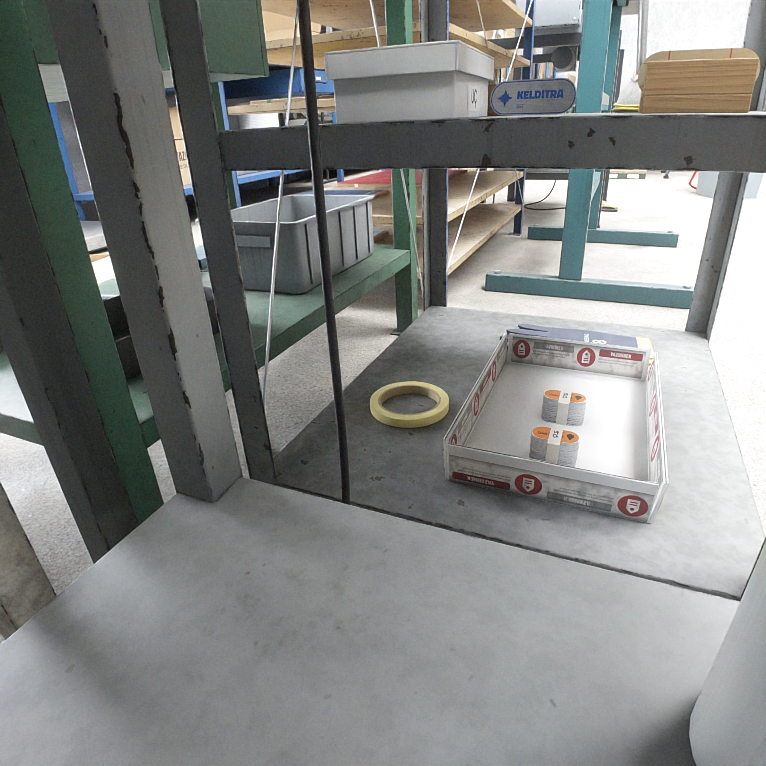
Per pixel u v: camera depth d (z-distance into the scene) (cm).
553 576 32.5
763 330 116.4
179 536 37.2
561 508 49.7
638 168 29.8
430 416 63.8
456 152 33.5
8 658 28.5
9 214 32.0
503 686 26.3
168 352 34.6
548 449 54.5
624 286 134.0
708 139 27.8
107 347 46.5
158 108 30.0
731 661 19.8
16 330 34.4
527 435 60.9
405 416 64.0
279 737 24.5
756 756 18.4
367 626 29.9
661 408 56.1
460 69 37.4
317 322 81.1
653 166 29.4
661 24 375.1
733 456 55.6
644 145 29.2
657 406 57.3
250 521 38.3
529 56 188.2
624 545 45.1
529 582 32.2
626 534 46.2
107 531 42.9
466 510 50.2
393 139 34.7
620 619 29.4
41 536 66.2
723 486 51.3
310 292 88.4
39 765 23.4
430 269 101.0
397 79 39.1
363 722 25.0
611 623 29.3
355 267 101.7
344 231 96.7
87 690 26.8
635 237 191.7
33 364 35.3
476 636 29.0
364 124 35.0
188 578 33.6
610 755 23.0
